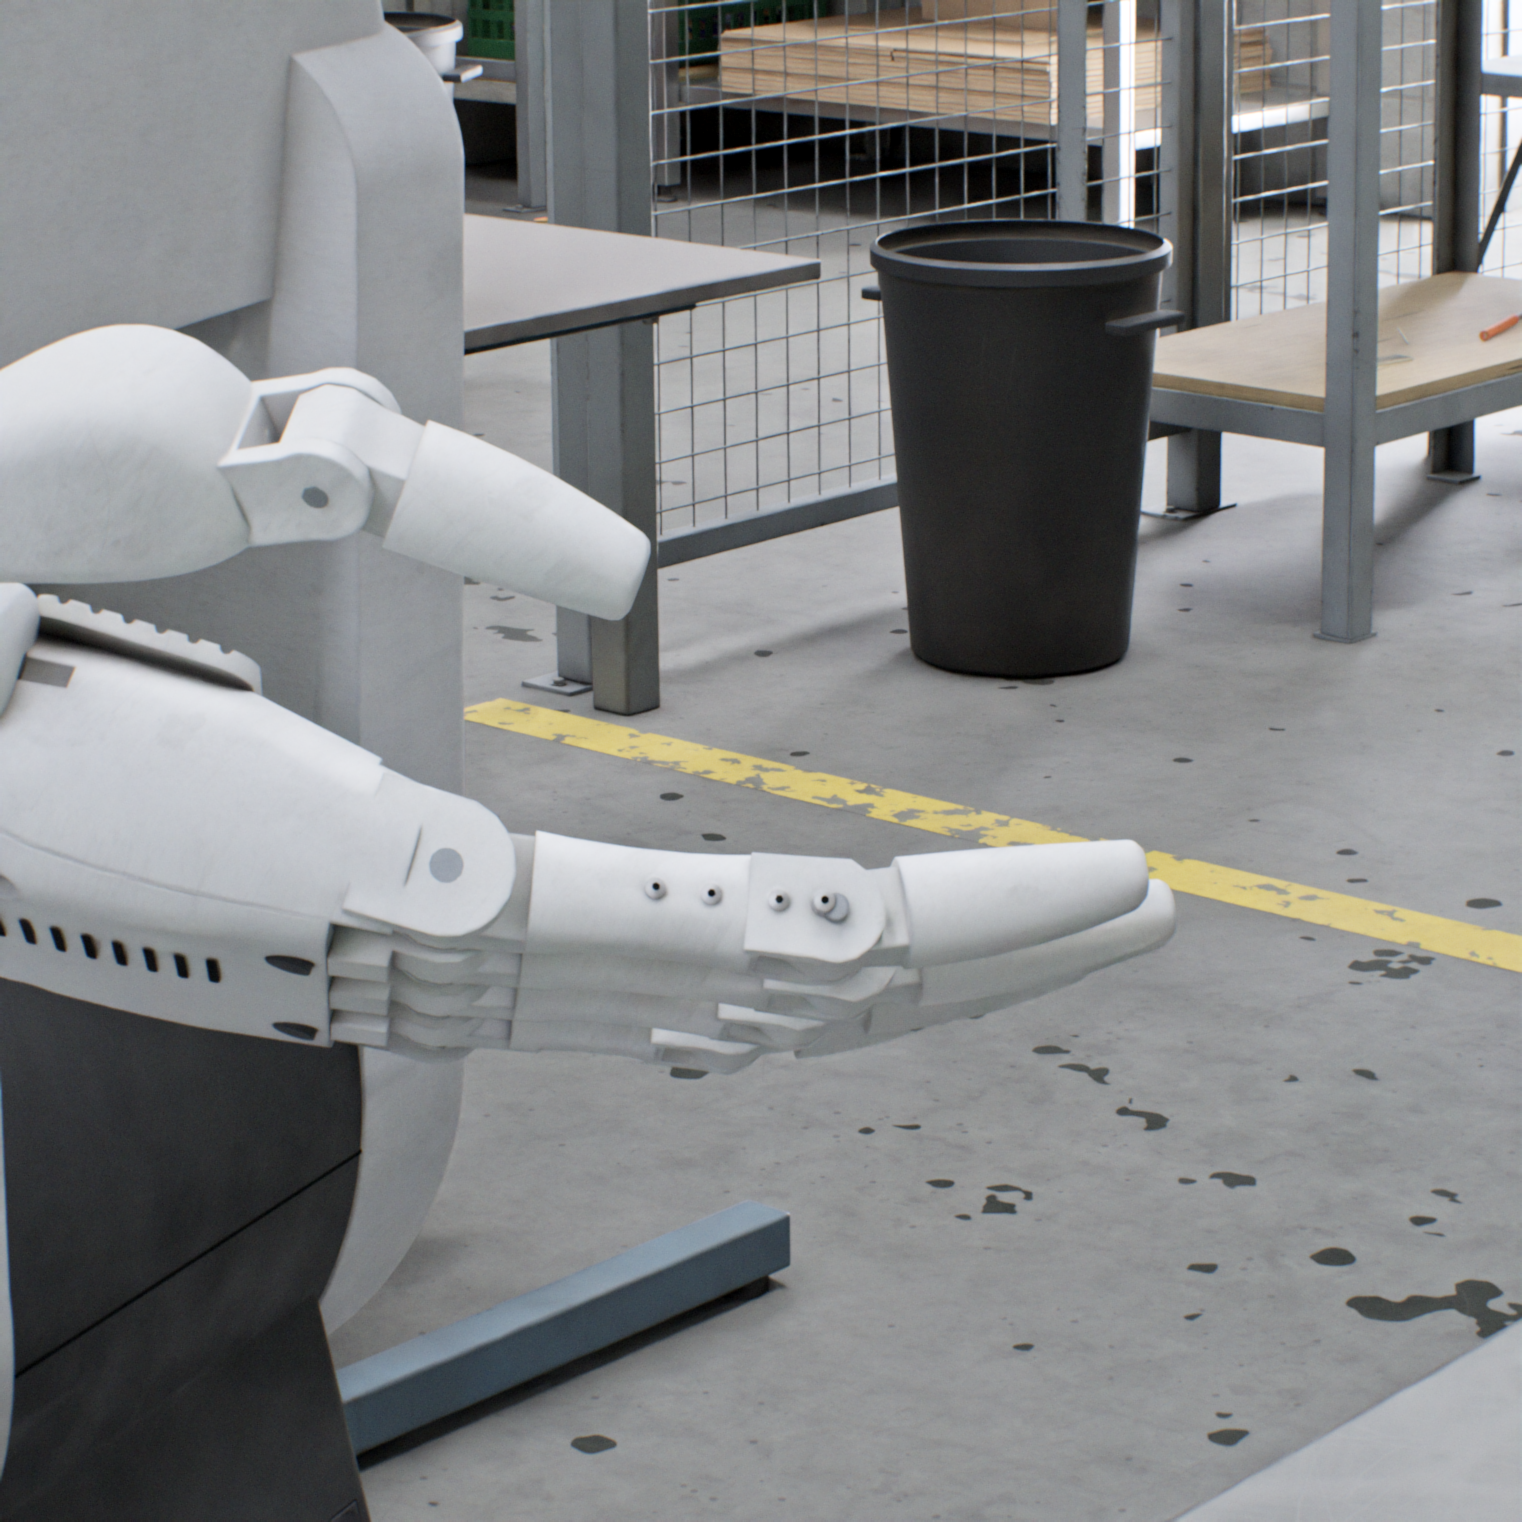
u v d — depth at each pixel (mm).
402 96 710
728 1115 3238
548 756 4197
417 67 718
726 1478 2628
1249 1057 3347
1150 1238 2993
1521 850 3862
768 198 7723
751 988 521
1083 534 4419
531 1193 3089
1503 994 3481
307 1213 721
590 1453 2664
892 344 4438
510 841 498
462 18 8104
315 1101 717
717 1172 3125
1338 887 3763
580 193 4248
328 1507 736
